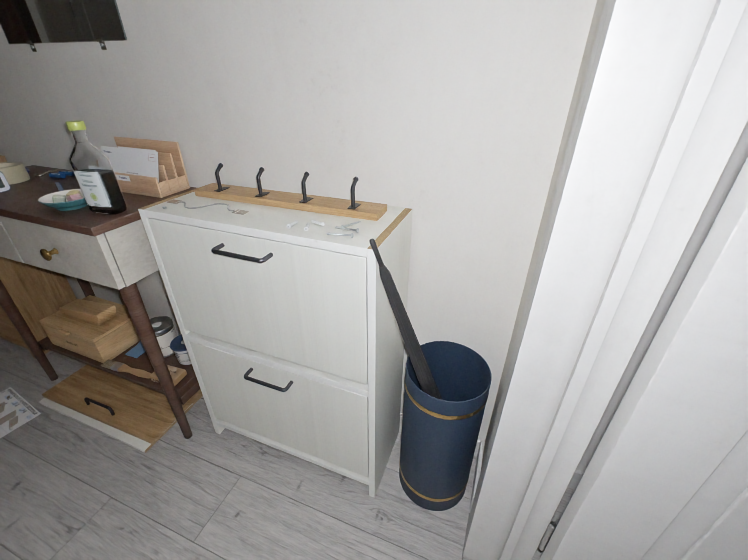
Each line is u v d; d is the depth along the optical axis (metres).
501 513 0.779
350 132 0.818
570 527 0.647
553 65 0.626
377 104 0.767
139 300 0.942
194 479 1.100
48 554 0.929
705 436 0.470
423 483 0.973
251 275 0.795
